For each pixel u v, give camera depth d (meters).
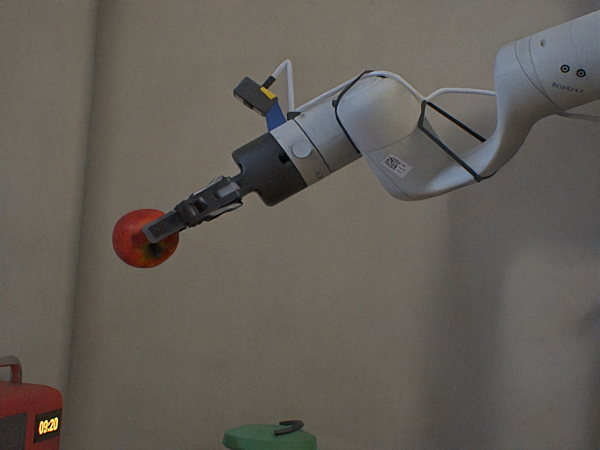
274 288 2.150
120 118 2.208
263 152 1.583
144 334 2.194
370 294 2.117
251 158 1.583
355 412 2.120
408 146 1.519
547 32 1.444
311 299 2.137
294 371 2.141
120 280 2.204
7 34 1.939
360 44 2.126
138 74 2.203
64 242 2.168
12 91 1.967
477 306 2.082
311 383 2.135
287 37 2.151
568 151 2.057
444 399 2.091
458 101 2.093
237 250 2.163
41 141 2.065
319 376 2.132
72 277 2.206
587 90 1.427
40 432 1.560
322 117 1.587
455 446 2.086
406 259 2.106
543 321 2.061
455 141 2.093
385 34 2.118
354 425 2.120
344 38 2.132
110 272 2.208
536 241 2.065
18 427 1.503
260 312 2.154
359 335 2.120
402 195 1.549
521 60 1.439
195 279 2.177
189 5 2.186
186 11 2.187
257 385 2.153
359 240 2.122
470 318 2.084
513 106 1.452
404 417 2.103
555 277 2.058
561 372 2.054
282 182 1.585
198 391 2.174
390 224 2.112
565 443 2.051
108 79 2.213
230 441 1.472
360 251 2.122
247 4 2.166
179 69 2.188
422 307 2.100
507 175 2.075
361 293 2.120
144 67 2.201
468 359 2.084
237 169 2.165
